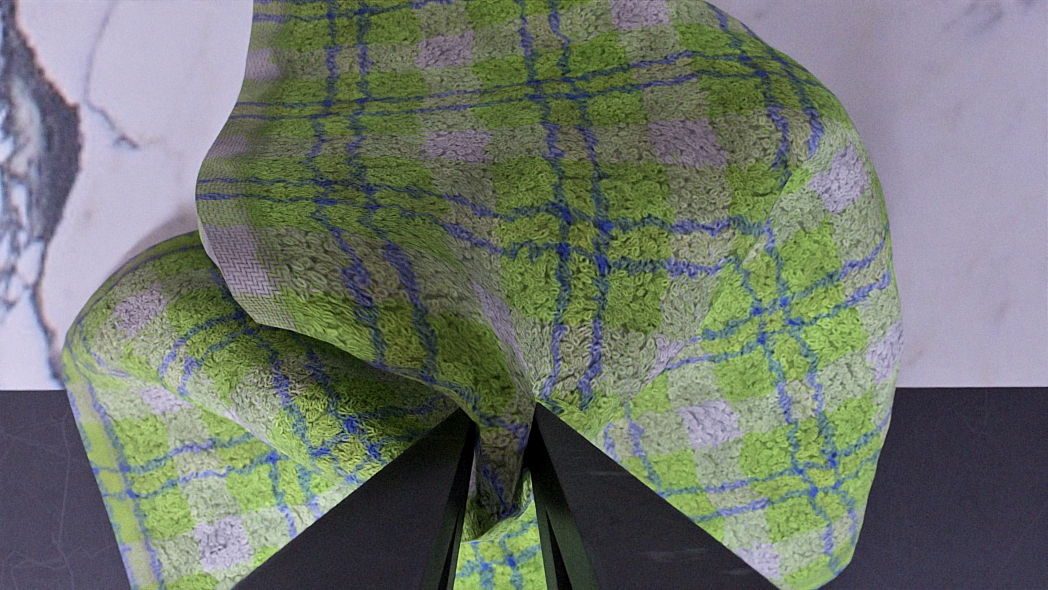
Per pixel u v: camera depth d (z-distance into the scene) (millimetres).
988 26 222
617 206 150
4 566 225
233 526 222
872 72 222
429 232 132
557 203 149
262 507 222
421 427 155
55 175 217
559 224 147
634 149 158
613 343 145
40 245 218
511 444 120
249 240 117
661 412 205
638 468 214
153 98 216
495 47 190
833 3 220
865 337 185
